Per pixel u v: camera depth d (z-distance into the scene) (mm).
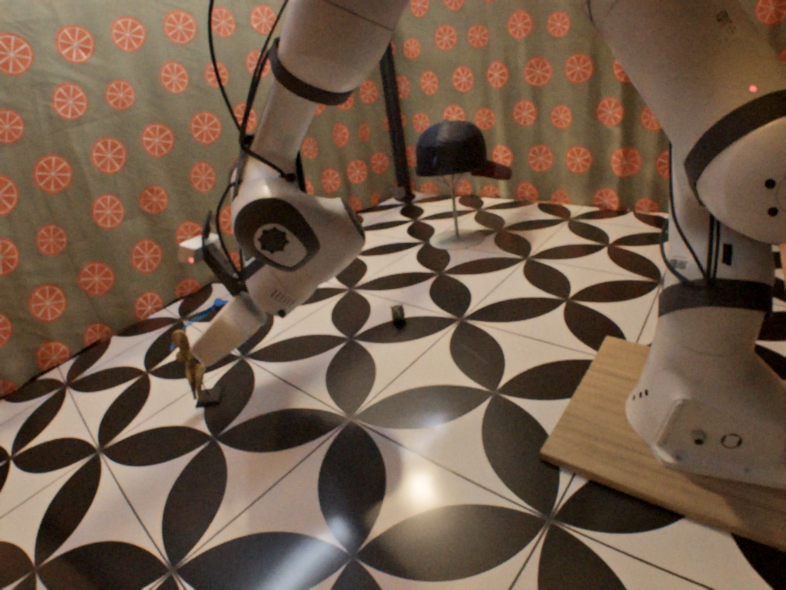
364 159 1533
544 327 738
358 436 575
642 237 1015
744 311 351
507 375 641
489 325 771
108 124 865
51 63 720
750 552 333
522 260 994
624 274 862
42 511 494
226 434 611
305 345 804
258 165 518
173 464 566
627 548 373
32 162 755
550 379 617
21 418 702
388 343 769
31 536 456
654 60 290
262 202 463
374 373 696
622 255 942
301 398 665
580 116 1156
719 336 371
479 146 997
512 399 594
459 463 509
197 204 1078
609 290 814
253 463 553
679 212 395
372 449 551
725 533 358
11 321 786
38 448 618
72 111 785
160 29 884
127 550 439
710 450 418
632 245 982
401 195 1663
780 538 325
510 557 392
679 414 420
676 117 298
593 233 1079
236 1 1017
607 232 1073
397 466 519
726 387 387
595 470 449
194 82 995
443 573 388
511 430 543
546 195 1361
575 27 1041
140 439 620
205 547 441
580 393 562
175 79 953
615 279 849
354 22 344
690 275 374
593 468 452
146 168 955
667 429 432
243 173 515
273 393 686
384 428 582
